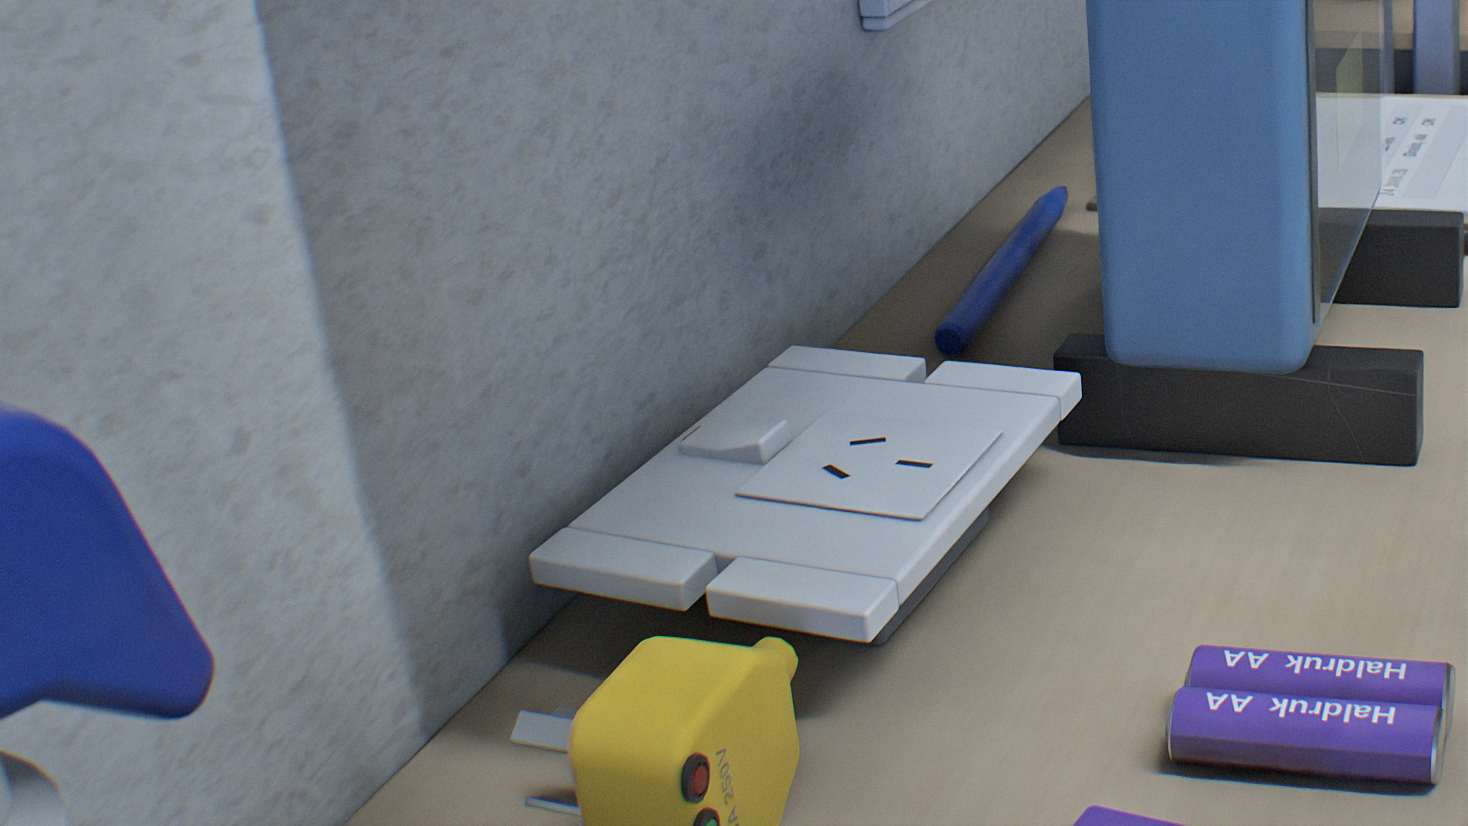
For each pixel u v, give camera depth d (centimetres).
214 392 30.3
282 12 32.0
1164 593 41.1
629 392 44.5
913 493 40.1
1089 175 70.4
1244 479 46.2
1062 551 43.2
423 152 36.4
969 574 42.3
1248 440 47.2
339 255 33.8
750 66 50.5
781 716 33.2
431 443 36.6
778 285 52.4
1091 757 35.2
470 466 38.0
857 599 36.0
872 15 57.4
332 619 33.3
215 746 29.7
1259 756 33.9
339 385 33.7
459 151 37.6
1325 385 46.3
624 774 29.8
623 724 30.1
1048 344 55.1
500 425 39.1
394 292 35.5
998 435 42.8
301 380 32.6
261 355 31.5
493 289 38.8
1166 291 45.6
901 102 61.0
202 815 29.2
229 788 30.0
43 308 26.3
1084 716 36.6
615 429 43.8
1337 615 39.8
